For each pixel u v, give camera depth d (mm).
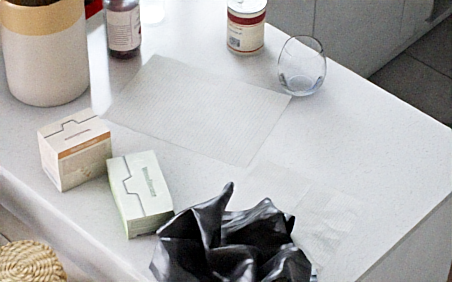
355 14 3085
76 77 2023
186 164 1937
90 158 1872
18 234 1994
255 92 2076
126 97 2063
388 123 2019
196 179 1911
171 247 1732
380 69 3504
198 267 1753
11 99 2057
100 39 2189
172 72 2116
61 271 1836
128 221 1778
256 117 2026
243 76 2111
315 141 1982
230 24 2115
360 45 3205
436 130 2006
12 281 1800
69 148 1829
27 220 2029
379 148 1971
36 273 1812
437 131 2005
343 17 3040
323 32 2996
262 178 1914
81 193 1884
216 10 2261
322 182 1908
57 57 1963
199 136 1988
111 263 1863
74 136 1848
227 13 2112
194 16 2246
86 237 1828
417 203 1874
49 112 2032
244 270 1704
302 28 2898
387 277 1918
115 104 2049
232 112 2035
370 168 1934
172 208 1799
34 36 1919
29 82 1998
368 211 1860
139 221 1786
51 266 1827
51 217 1943
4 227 2006
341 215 1852
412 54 3561
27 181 1903
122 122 2013
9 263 1825
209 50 2166
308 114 2034
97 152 1874
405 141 1985
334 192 1891
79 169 1873
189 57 2150
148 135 1990
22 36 1924
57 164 1837
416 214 1856
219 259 1711
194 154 1956
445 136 1995
